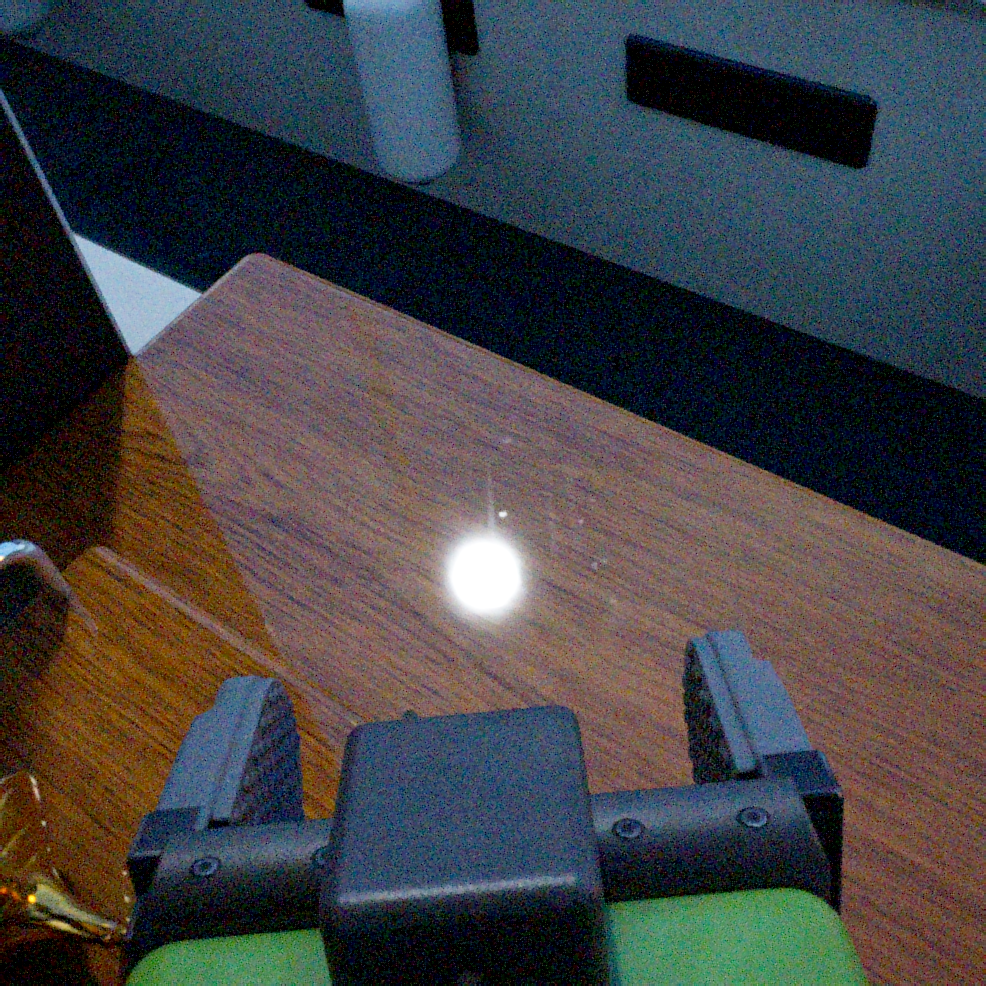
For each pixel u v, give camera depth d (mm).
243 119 3852
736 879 148
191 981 140
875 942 400
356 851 128
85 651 442
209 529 551
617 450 553
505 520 534
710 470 539
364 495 553
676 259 3049
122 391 618
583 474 546
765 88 2382
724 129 2525
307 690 421
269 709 214
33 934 336
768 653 475
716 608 492
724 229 2817
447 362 604
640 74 2554
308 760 403
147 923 151
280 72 3442
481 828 130
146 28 3708
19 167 538
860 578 493
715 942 137
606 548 518
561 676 479
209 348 632
